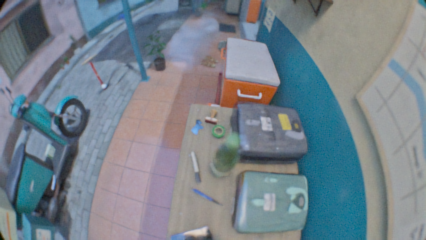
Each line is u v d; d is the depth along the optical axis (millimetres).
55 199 683
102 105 1627
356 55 291
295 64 733
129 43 2643
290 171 586
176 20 3532
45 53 1359
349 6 249
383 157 184
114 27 3211
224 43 2706
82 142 1294
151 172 1244
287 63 836
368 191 211
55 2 928
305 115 623
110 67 2114
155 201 1098
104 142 1344
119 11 3474
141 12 4341
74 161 1143
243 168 585
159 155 1349
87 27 2416
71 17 1688
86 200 948
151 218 1004
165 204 1095
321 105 505
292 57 766
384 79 187
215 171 467
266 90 837
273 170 586
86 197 966
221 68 2198
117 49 2499
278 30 962
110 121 1503
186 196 503
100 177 1123
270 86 810
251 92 866
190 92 1850
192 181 539
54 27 1314
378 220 133
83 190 997
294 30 711
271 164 602
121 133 1434
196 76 2041
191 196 505
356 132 308
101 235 789
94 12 2400
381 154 193
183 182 533
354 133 316
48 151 796
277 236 422
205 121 689
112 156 1272
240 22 3729
